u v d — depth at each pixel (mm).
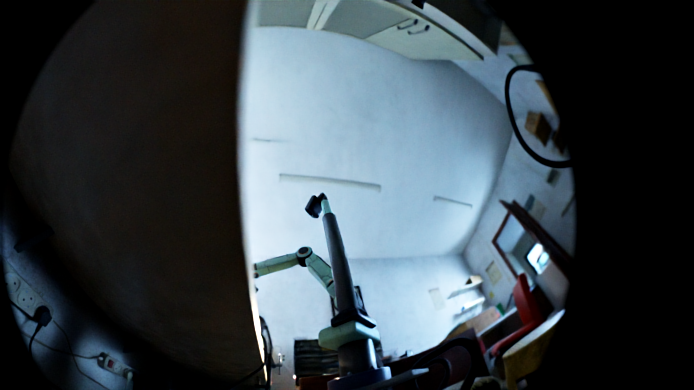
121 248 187
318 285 2593
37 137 76
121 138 111
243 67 95
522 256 2958
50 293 185
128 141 114
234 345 345
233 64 92
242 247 179
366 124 1852
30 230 142
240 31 78
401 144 1947
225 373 608
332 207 2467
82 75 64
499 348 625
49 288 185
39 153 89
